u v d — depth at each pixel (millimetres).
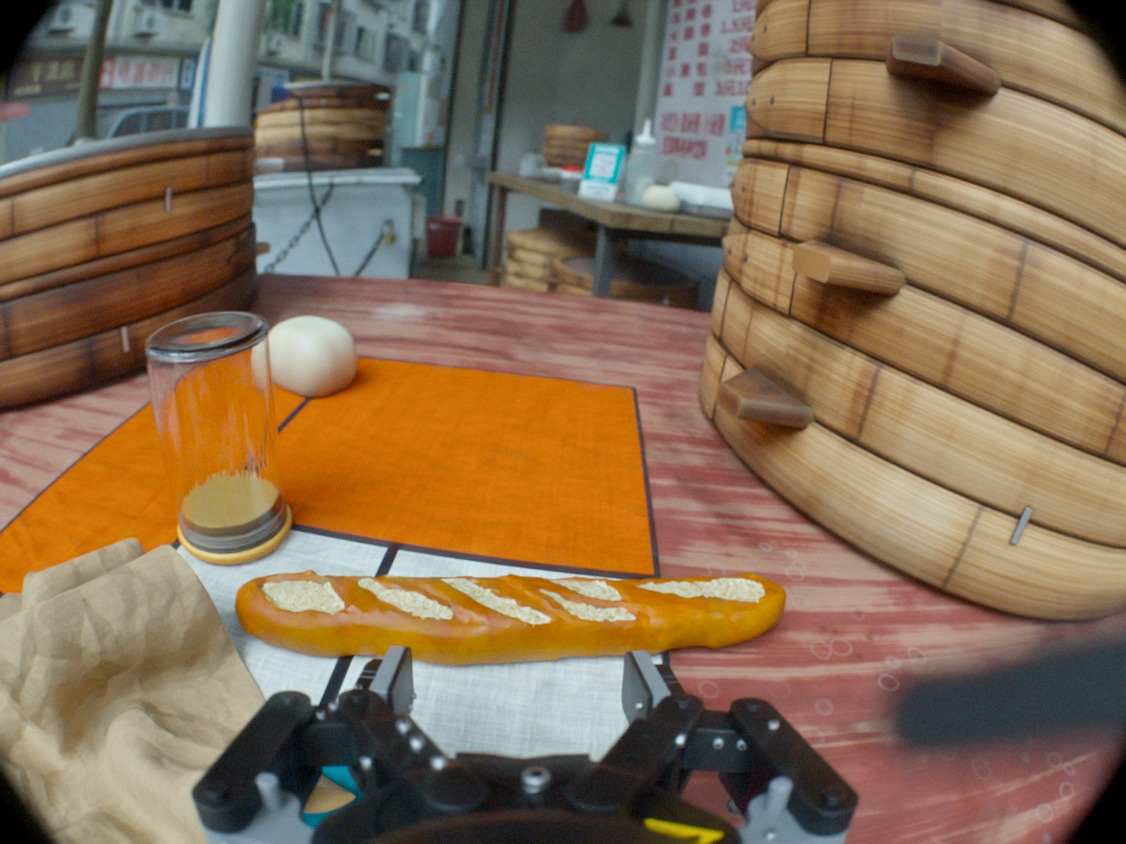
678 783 136
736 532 348
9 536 232
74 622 149
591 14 3289
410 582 242
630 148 3645
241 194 539
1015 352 231
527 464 392
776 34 320
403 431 414
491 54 3788
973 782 175
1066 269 200
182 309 479
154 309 446
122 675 166
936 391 271
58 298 354
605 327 690
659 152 1720
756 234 374
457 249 4649
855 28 252
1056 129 179
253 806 91
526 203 3857
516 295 780
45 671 132
